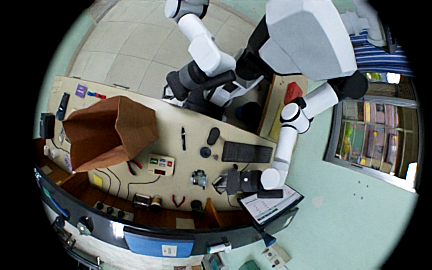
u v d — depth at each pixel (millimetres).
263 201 616
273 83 746
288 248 641
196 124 568
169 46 900
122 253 842
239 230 434
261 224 449
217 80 259
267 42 194
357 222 270
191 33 189
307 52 150
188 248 308
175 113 508
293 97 754
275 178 299
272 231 621
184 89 309
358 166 470
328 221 483
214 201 712
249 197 663
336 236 357
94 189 298
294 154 1011
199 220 589
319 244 435
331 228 430
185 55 1025
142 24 592
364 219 231
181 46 965
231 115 1459
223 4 875
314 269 309
